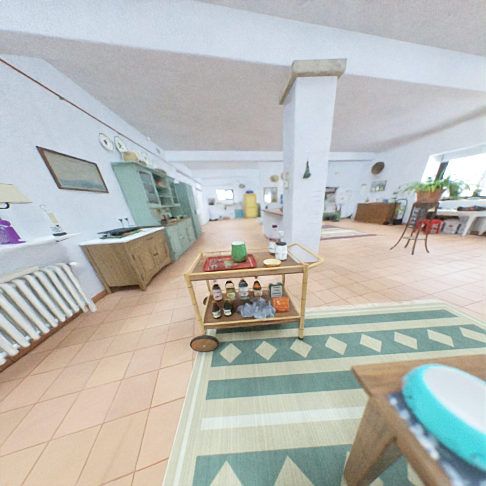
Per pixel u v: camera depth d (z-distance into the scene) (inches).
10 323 39.10
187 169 240.58
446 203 149.66
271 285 48.72
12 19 39.99
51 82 60.14
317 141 65.42
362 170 239.63
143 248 76.24
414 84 69.88
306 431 26.07
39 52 46.29
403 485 20.72
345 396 30.32
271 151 183.15
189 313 56.60
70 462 24.40
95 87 73.07
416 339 41.16
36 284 44.79
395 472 21.73
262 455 23.88
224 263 41.49
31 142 51.71
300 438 25.35
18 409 31.51
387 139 166.72
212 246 145.55
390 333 43.40
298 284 71.47
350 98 92.97
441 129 146.22
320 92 59.03
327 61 54.39
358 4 48.92
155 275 90.36
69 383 35.74
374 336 42.78
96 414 29.99
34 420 29.67
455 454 9.16
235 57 52.29
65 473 23.40
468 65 71.17
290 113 65.27
